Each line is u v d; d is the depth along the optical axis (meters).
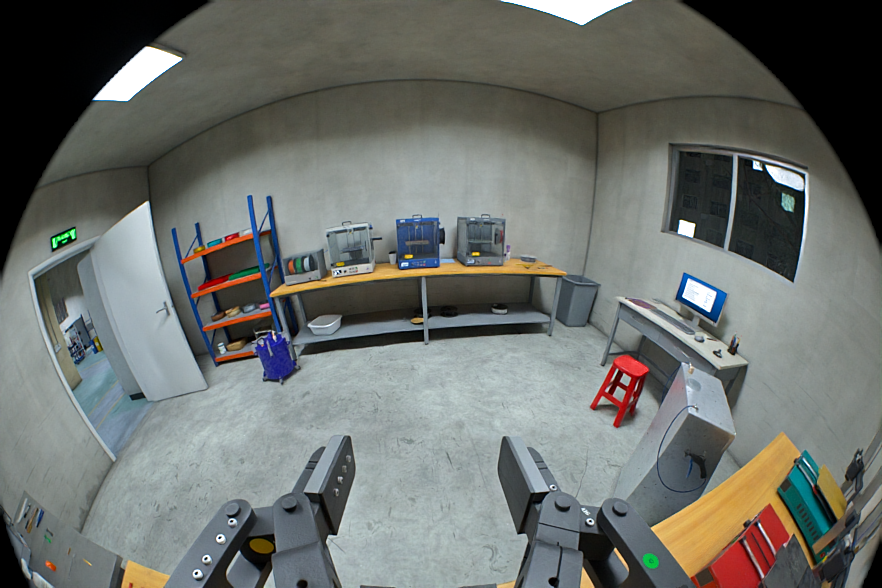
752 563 0.253
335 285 2.278
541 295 3.418
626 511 0.065
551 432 1.798
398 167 2.212
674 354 1.574
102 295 1.186
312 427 1.856
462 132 2.037
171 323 1.735
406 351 2.725
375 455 1.662
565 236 2.930
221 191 1.835
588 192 2.563
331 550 1.150
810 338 0.625
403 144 2.053
